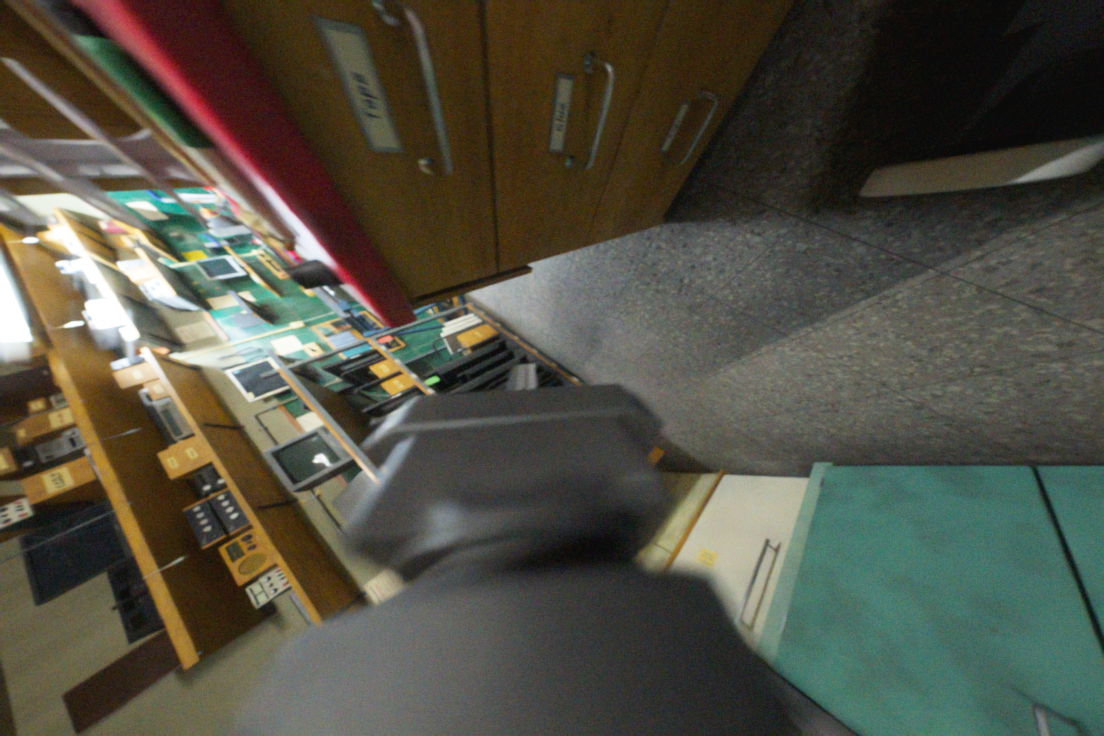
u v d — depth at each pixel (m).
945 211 0.436
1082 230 0.375
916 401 0.654
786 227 0.579
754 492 1.172
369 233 0.250
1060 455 0.556
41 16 0.152
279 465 1.312
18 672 1.056
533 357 2.003
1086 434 0.511
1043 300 0.436
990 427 0.597
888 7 0.353
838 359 0.700
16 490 1.380
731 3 0.296
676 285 0.854
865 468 0.825
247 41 0.136
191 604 1.086
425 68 0.163
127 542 1.184
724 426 1.210
